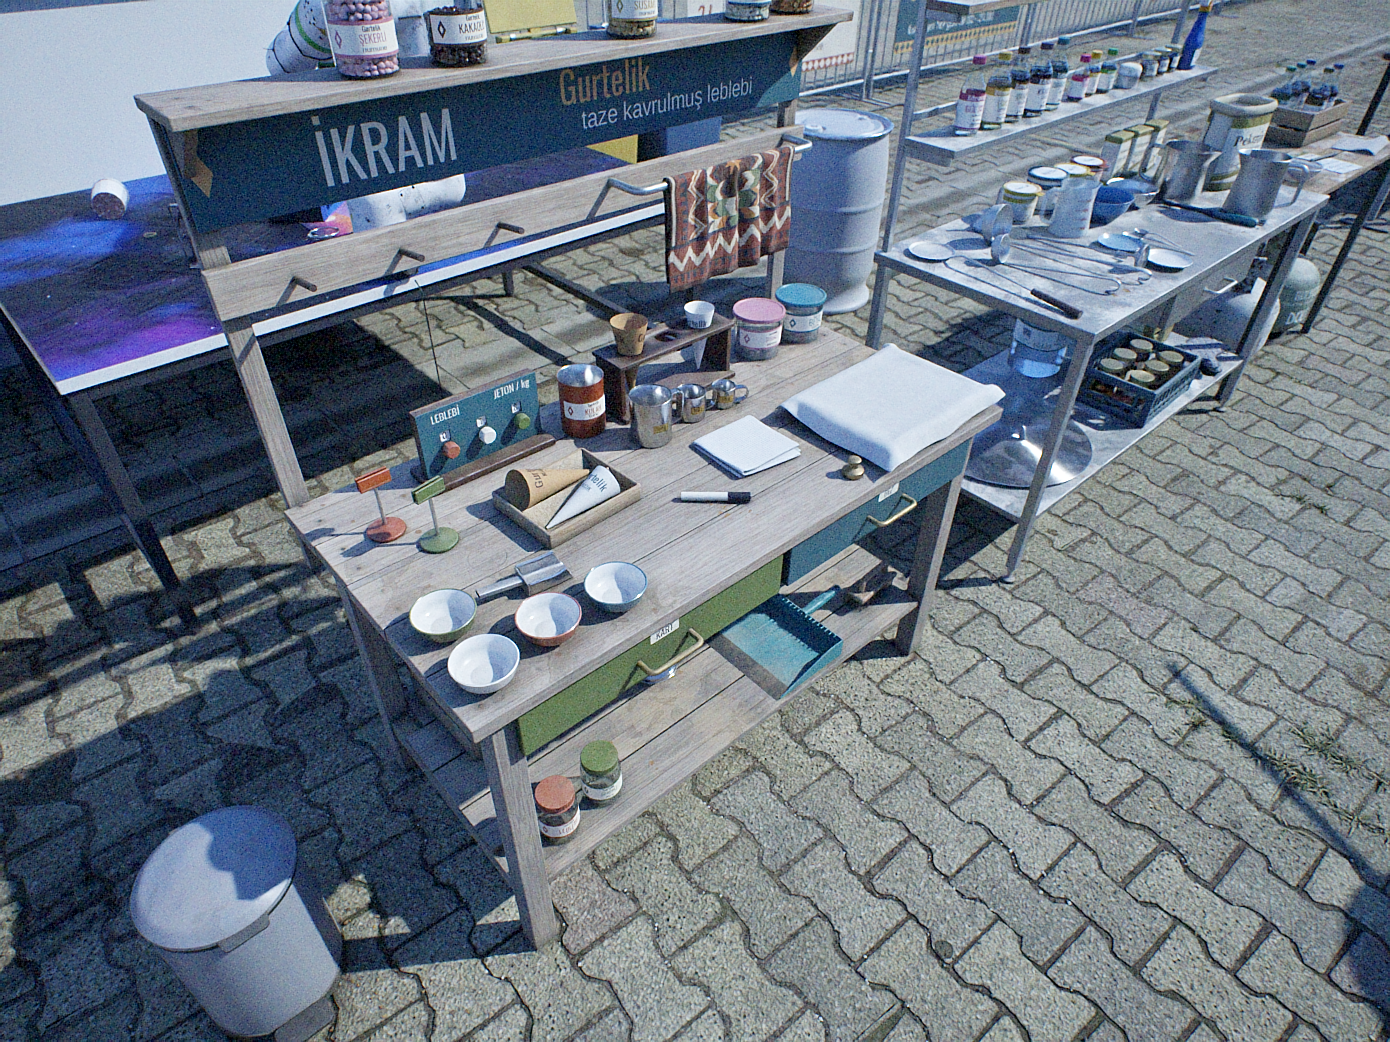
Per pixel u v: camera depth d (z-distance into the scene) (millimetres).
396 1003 1603
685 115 1709
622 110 1608
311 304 2116
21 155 2607
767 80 1807
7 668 2224
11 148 2583
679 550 1477
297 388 3336
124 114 2730
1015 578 2532
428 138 1391
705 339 1878
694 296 3020
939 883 1797
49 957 1661
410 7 1957
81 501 2775
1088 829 1899
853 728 2103
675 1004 1607
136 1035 1557
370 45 1185
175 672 2223
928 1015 1598
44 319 2038
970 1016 1597
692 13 5489
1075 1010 1607
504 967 1656
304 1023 1534
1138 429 2759
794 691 1934
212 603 2416
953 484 1941
